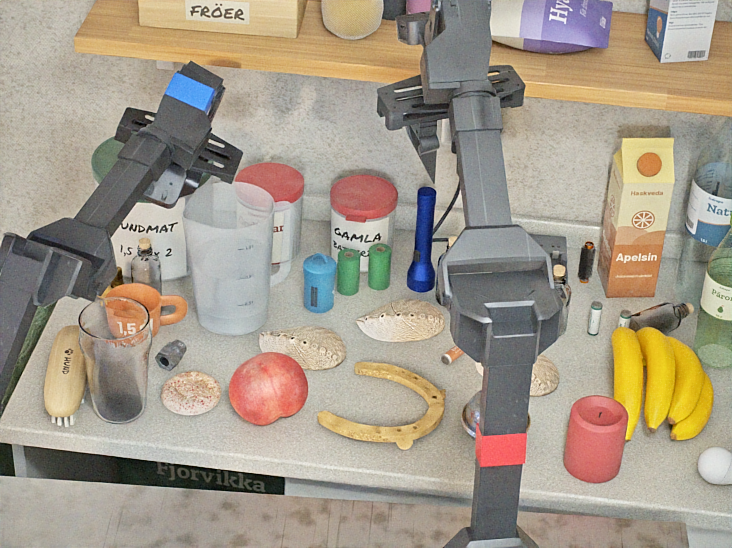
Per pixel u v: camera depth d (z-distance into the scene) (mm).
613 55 2026
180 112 1821
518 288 1476
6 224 2471
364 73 1989
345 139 2300
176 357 2070
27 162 2400
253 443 1973
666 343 2017
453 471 1945
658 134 2226
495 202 1516
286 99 2276
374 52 2011
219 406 2027
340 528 1842
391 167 2316
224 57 2004
